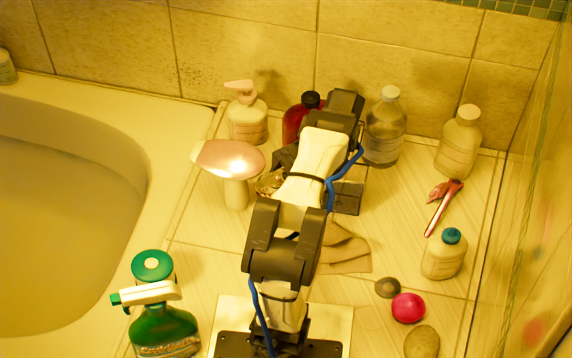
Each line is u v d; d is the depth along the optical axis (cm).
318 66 183.6
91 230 233.1
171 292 148.5
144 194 208.5
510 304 125.0
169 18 181.3
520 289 119.5
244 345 169.5
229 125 189.8
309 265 134.0
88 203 230.5
